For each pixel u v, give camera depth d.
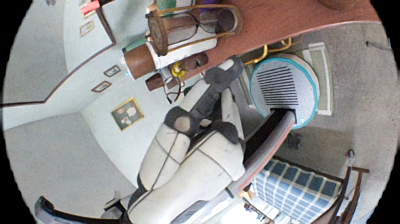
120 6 0.292
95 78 0.765
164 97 1.756
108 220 0.052
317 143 0.761
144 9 0.414
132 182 1.559
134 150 1.585
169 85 0.968
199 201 0.078
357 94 0.271
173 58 0.223
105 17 0.290
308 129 0.832
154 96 1.686
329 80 0.483
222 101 0.111
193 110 0.091
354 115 0.327
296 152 1.072
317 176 0.502
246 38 0.187
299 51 0.612
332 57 0.386
